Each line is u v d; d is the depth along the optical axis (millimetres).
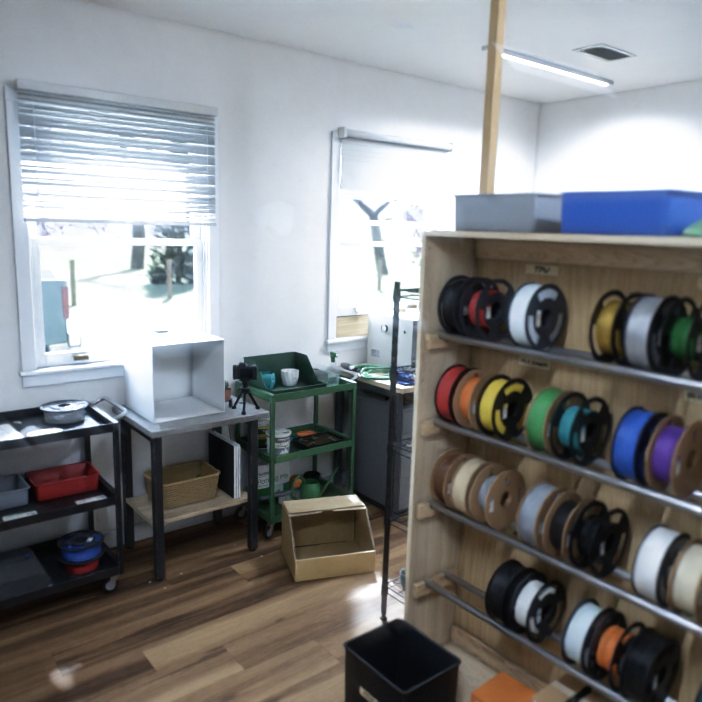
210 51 3305
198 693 2364
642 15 2900
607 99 4520
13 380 2985
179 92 3242
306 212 3813
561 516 1894
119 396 3302
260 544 3478
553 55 3593
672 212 1546
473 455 2266
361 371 3871
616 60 3633
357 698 2153
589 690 2023
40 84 2791
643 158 4365
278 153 3637
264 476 3719
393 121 4102
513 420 2072
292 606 2920
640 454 1676
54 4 2843
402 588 2793
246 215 3577
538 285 1932
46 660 2517
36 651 2568
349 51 3629
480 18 3003
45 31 2840
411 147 4187
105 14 2975
